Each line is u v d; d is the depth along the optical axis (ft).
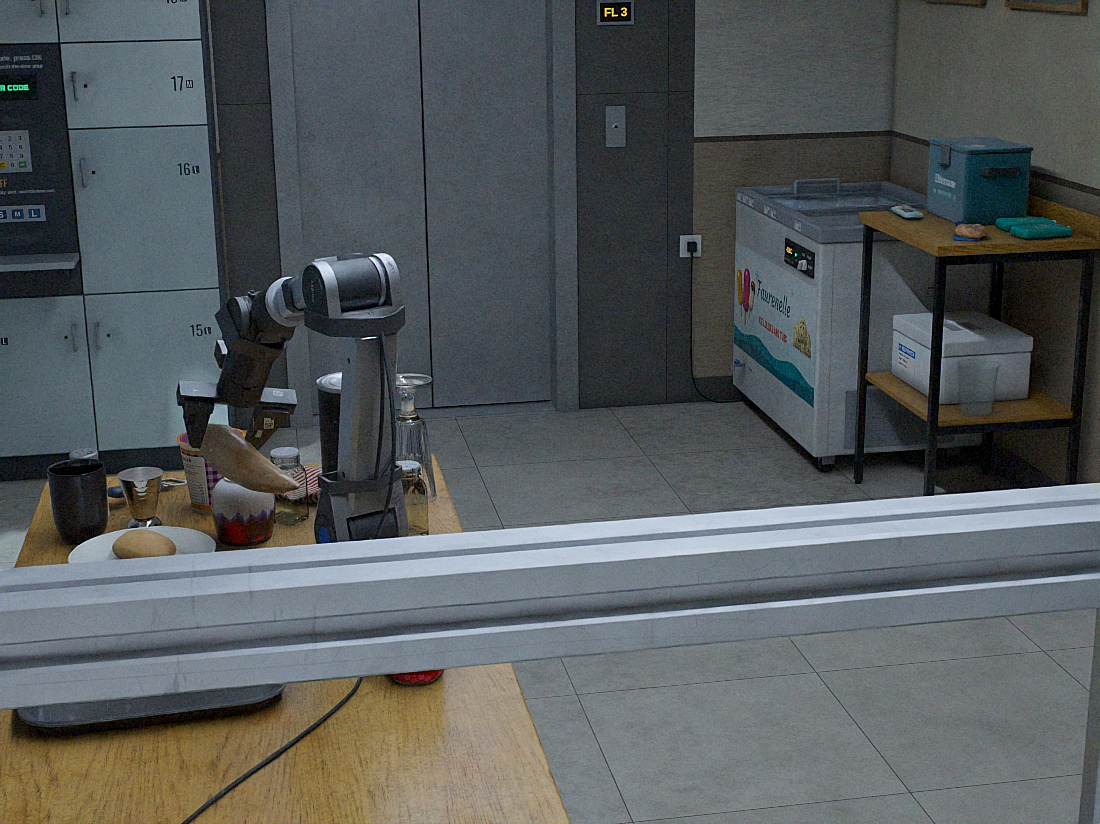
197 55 17.052
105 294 17.545
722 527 2.104
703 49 19.601
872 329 17.406
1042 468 16.852
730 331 20.643
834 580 2.097
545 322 20.599
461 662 1.996
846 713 12.379
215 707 5.540
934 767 11.555
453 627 1.997
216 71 18.651
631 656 13.417
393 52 19.355
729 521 2.113
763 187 19.922
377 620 1.991
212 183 17.493
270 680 1.954
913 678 12.951
